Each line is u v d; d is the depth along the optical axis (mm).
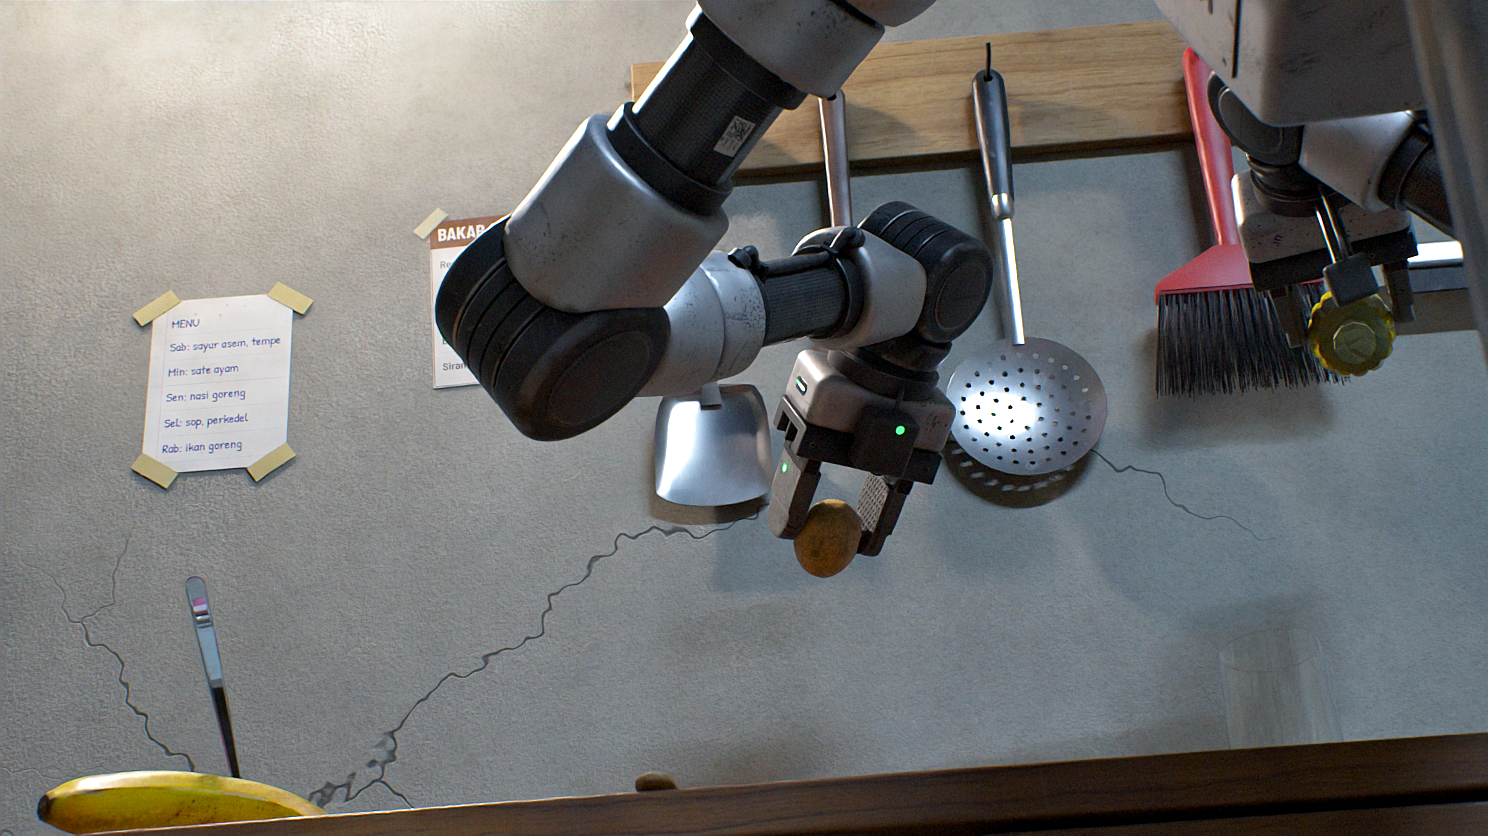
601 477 1793
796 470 1542
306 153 1954
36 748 1716
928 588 1732
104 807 1288
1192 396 1794
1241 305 1784
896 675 1701
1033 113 1912
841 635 1718
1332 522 1737
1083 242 1866
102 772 1703
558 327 1236
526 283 1242
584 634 1731
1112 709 1678
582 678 1715
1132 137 1896
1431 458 1757
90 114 1986
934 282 1478
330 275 1895
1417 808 1171
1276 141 1383
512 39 1998
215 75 1998
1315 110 1104
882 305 1448
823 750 1677
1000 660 1701
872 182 1906
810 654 1713
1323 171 1370
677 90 1214
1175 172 1892
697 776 1673
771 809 1191
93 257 1917
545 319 1240
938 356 1515
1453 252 1802
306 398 1842
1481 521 1730
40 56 2019
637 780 1205
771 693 1700
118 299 1896
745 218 1897
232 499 1803
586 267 1227
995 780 1191
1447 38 822
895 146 1905
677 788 1214
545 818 1197
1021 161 1907
